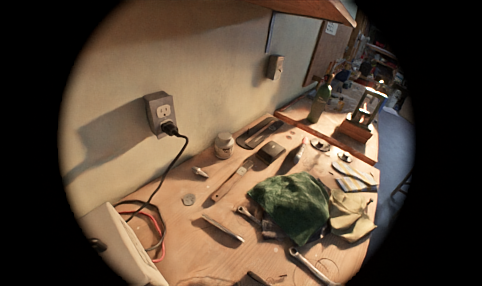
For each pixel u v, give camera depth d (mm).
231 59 500
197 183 493
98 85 263
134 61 295
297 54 860
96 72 250
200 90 467
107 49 246
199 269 316
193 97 459
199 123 531
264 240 380
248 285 300
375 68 2996
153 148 436
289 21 639
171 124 370
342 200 486
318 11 325
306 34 827
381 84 678
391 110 3947
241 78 587
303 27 761
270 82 775
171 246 345
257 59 604
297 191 463
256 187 494
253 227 405
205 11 352
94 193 348
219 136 548
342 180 553
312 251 364
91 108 271
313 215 407
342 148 802
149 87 346
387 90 4096
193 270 312
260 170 564
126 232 246
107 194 380
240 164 576
